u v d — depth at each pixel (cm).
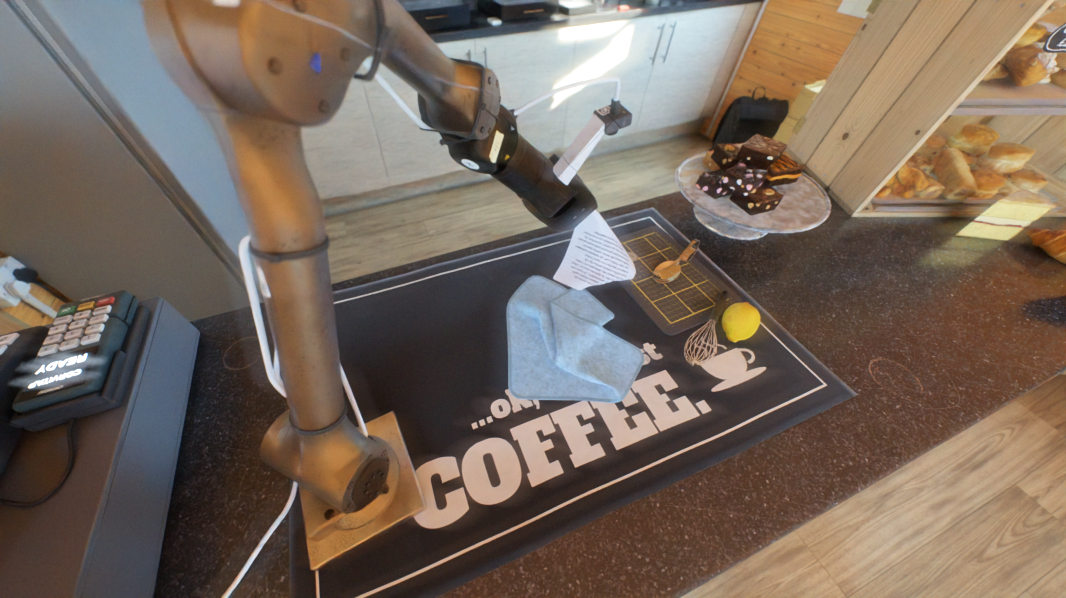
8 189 100.5
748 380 54.7
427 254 205.5
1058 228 77.1
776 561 112.8
